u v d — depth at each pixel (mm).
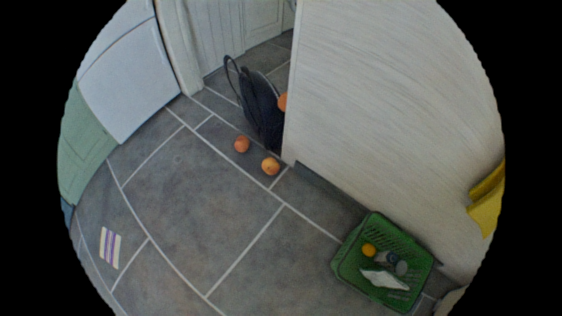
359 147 555
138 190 845
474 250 384
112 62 573
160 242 732
